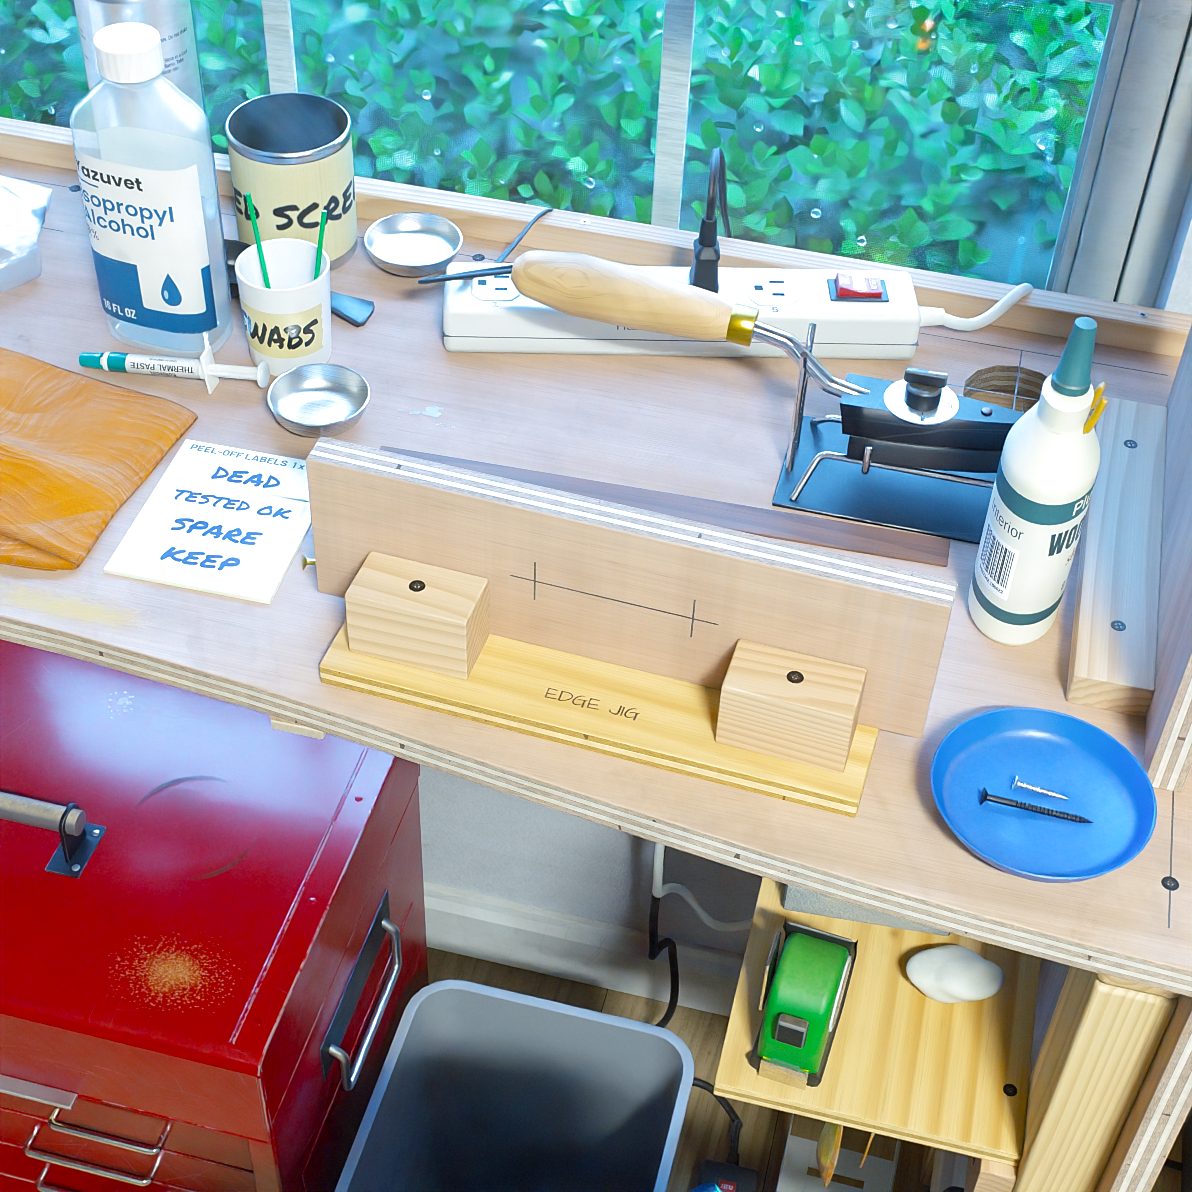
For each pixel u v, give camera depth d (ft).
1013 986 3.424
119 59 3.086
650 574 2.732
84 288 3.635
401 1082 4.529
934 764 2.723
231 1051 3.668
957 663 2.968
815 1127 5.427
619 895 5.481
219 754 4.218
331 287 3.665
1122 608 2.982
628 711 2.815
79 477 3.151
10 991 3.747
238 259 3.364
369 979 4.418
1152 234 3.803
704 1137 5.391
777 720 2.700
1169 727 2.699
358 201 3.819
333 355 3.504
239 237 3.704
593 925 5.584
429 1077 4.774
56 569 3.036
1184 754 2.727
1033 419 2.781
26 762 4.181
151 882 3.952
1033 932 2.599
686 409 3.421
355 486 2.794
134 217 3.272
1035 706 2.905
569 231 3.740
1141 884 2.658
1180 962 2.562
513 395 3.434
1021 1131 3.207
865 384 3.193
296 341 3.384
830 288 3.523
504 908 5.632
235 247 3.644
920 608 2.618
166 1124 4.147
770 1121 5.436
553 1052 4.680
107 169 3.219
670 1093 4.607
